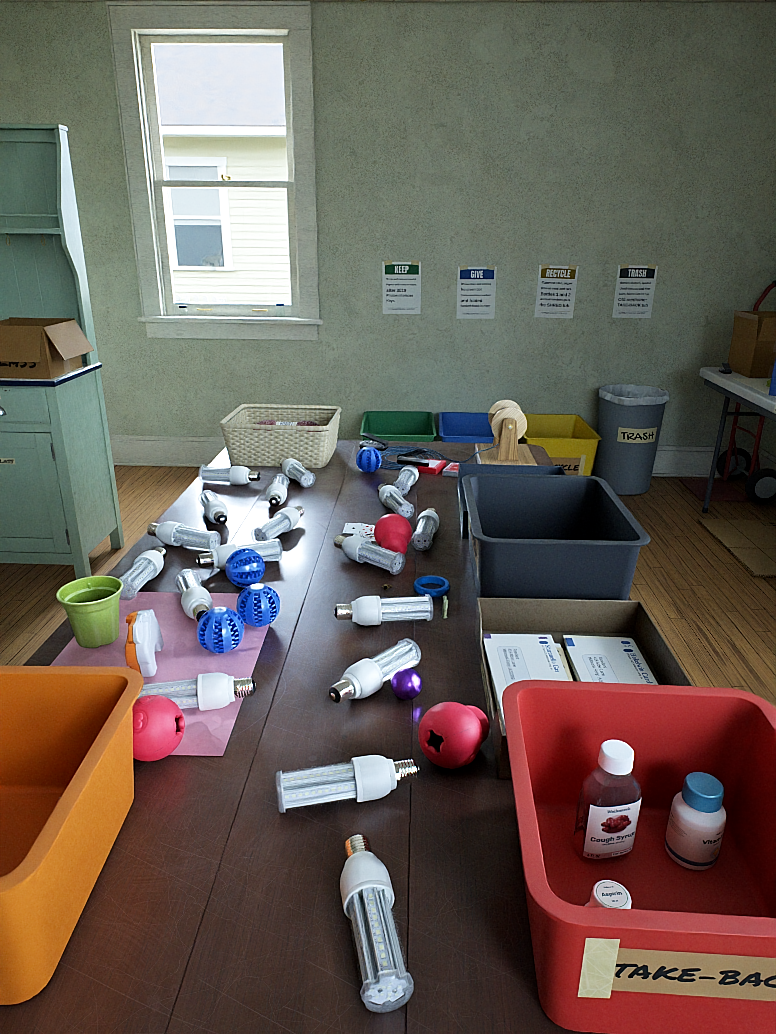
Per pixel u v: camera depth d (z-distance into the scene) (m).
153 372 4.267
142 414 4.365
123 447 4.429
